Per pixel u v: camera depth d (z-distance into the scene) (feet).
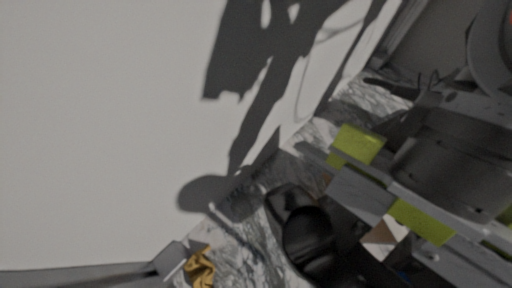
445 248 0.378
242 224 1.130
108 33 0.275
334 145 0.482
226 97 0.575
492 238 0.336
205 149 0.671
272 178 1.285
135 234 0.679
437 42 1.642
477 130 0.310
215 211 1.171
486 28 0.243
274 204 0.793
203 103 0.517
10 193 0.312
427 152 0.370
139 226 0.665
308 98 1.190
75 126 0.319
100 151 0.381
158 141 0.481
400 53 1.872
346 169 0.479
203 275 0.922
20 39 0.222
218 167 0.845
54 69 0.258
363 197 0.464
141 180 0.524
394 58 1.934
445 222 0.346
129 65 0.322
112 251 0.638
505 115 0.293
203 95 0.498
